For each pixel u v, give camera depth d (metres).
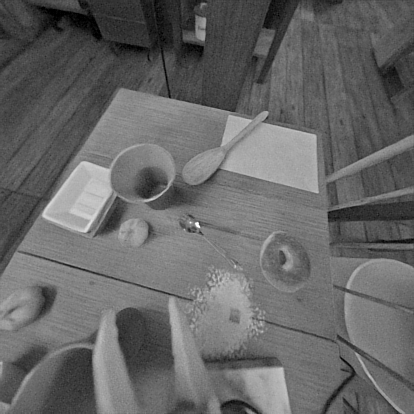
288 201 0.321
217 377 0.203
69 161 1.016
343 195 1.005
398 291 0.608
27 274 0.253
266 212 0.309
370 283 0.698
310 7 1.980
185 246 0.279
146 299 0.247
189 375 0.112
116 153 0.345
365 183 1.046
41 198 0.919
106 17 1.173
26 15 1.377
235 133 0.380
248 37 0.267
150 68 1.402
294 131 0.390
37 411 0.130
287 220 0.305
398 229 0.939
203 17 1.125
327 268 0.275
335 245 0.303
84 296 0.245
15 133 1.080
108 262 0.265
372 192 1.023
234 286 0.258
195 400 0.103
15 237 0.836
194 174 0.320
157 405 0.204
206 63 0.321
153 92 1.289
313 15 1.902
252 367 0.210
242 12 0.241
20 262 0.259
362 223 0.941
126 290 0.250
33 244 0.270
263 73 1.296
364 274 0.704
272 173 0.342
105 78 1.327
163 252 0.274
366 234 0.917
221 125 0.388
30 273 0.254
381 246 0.229
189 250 0.277
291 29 1.758
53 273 0.255
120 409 0.086
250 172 0.341
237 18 0.248
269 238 0.279
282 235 0.275
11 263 0.258
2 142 1.049
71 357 0.156
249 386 0.201
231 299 0.251
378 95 1.393
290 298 0.256
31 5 1.393
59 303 0.241
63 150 1.046
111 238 0.279
